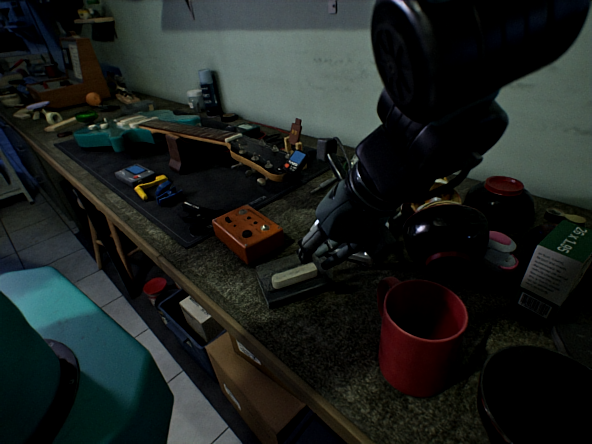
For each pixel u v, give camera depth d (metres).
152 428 0.284
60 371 0.283
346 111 0.909
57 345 0.316
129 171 0.864
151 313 1.535
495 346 0.399
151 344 1.398
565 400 0.318
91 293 1.683
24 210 2.484
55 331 0.333
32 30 2.745
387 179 0.278
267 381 0.936
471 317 0.436
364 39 0.777
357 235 0.336
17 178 2.436
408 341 0.311
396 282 0.380
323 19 0.829
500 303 0.451
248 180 0.811
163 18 1.333
